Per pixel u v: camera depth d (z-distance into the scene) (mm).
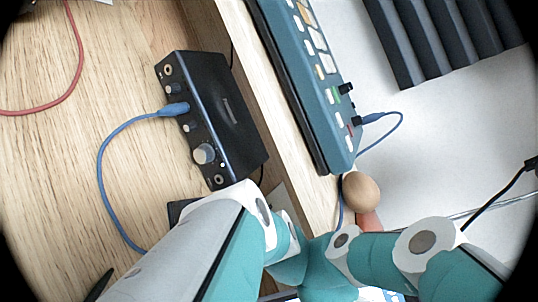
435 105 451
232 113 350
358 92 509
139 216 240
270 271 89
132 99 277
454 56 400
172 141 308
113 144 242
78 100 224
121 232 216
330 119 258
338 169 266
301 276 91
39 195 173
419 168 489
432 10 401
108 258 202
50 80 205
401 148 497
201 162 299
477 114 420
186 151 321
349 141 282
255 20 267
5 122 163
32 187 170
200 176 327
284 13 249
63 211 185
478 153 433
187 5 429
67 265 173
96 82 245
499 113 402
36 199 170
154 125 292
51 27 216
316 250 90
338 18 492
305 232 520
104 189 216
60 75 214
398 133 493
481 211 248
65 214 185
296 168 262
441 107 447
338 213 303
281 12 249
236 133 342
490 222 444
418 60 436
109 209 214
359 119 345
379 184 533
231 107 353
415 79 427
